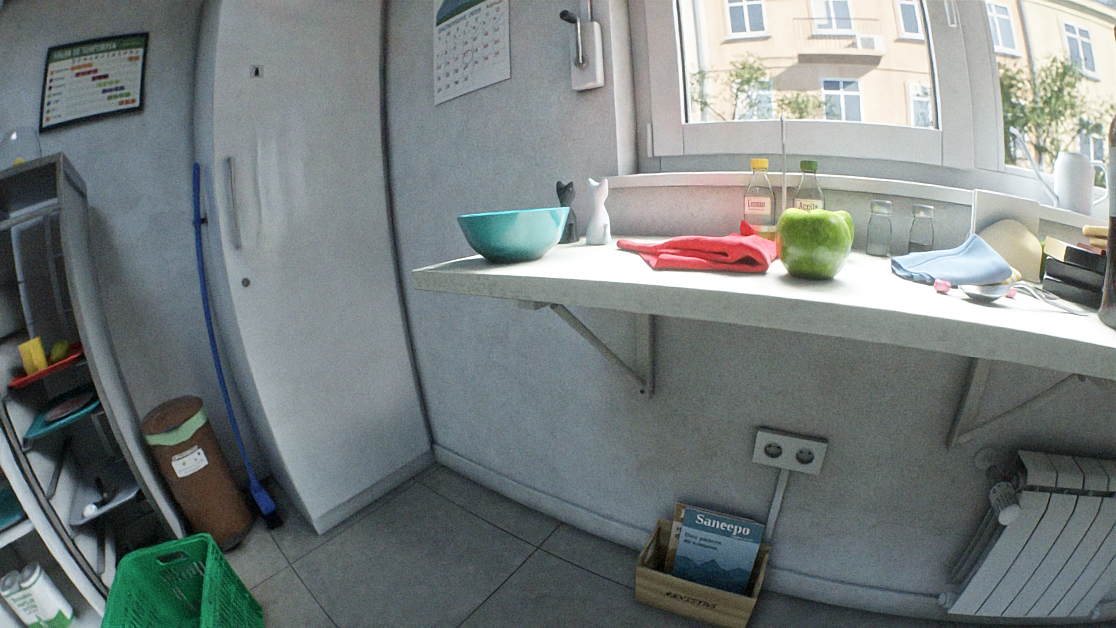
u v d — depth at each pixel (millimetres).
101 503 510
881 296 281
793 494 791
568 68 769
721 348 793
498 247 481
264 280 884
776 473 801
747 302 305
